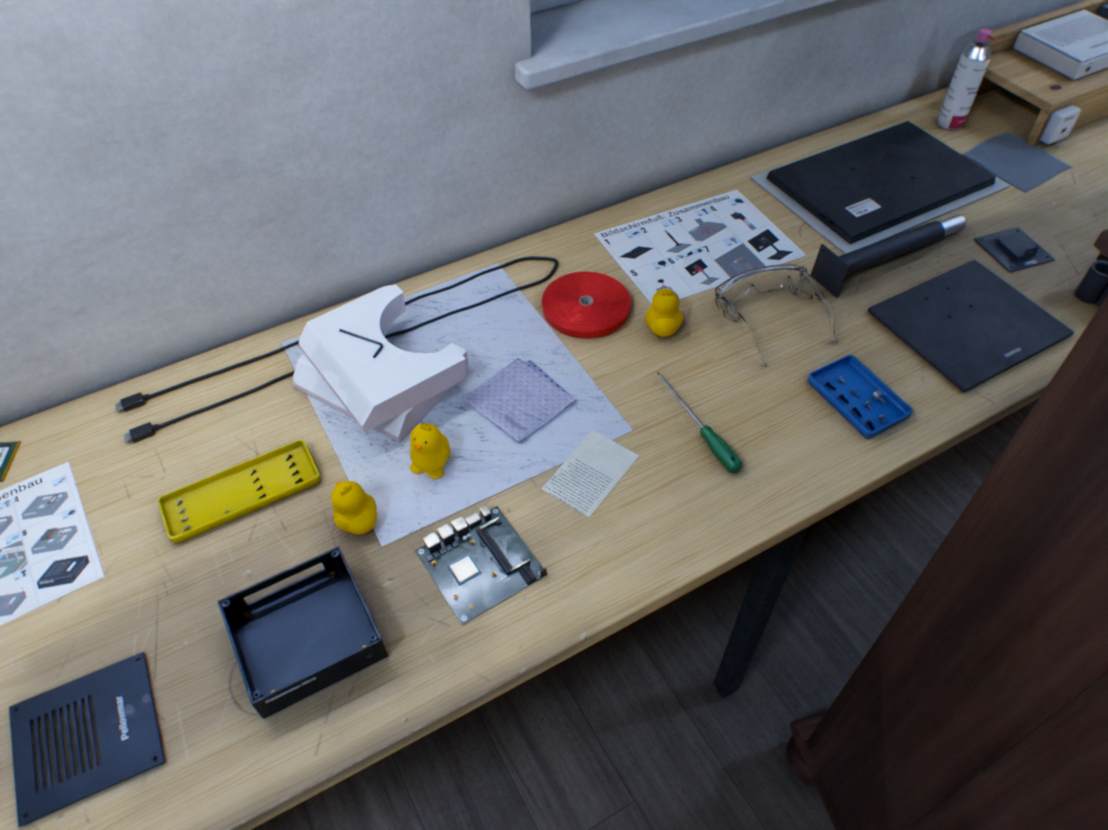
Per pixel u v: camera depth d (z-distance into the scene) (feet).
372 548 3.396
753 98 4.919
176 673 3.058
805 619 6.054
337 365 3.722
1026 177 5.028
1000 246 4.589
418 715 2.949
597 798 5.273
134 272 3.700
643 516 3.481
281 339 4.192
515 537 3.417
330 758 2.854
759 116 5.051
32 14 2.849
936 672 3.400
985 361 3.990
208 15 3.138
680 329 4.203
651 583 3.278
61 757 2.842
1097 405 2.309
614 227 4.746
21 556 3.385
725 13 4.266
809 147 5.262
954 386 3.931
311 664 3.056
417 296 4.361
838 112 5.399
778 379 3.974
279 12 3.260
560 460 3.672
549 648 3.107
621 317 4.188
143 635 3.157
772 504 3.512
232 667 3.071
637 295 4.372
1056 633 2.658
